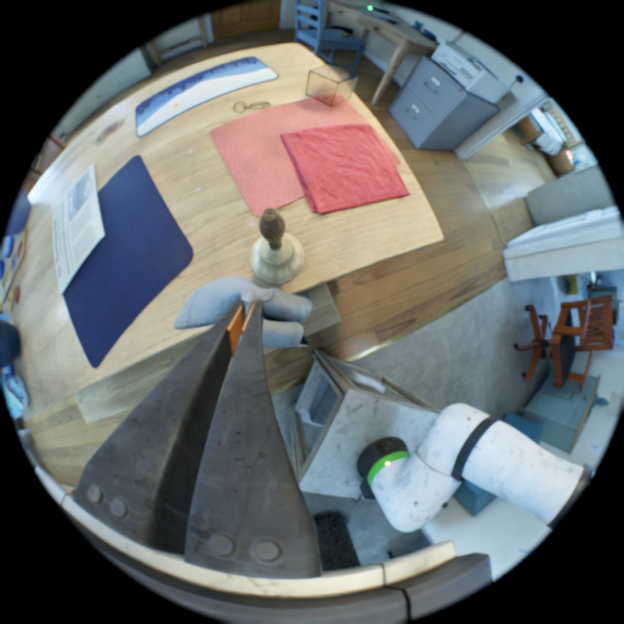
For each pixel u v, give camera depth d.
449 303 1.213
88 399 0.522
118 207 0.276
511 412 1.370
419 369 1.189
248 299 0.111
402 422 0.516
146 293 0.294
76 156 0.228
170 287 0.302
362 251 0.343
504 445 0.205
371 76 1.139
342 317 1.120
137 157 0.275
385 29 0.425
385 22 0.379
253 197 0.315
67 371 0.258
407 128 1.124
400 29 0.392
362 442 0.501
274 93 0.314
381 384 0.997
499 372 1.309
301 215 0.329
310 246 0.331
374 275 1.140
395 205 0.351
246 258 0.319
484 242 1.265
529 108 0.379
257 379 0.062
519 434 0.207
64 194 0.235
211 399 0.066
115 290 0.283
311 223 0.331
